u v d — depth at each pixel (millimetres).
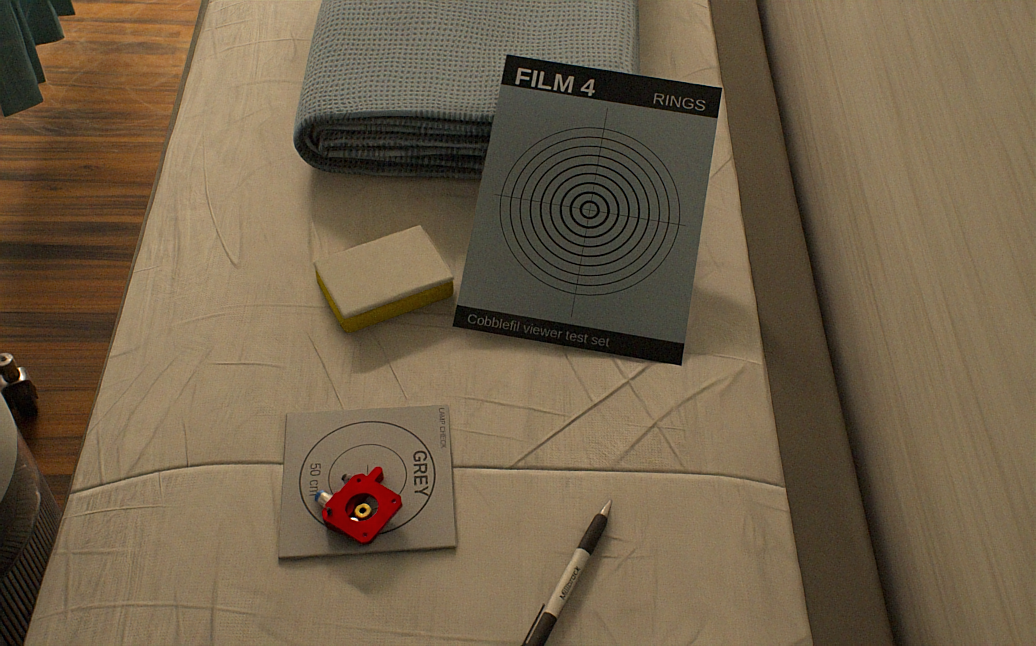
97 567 849
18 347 2053
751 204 1092
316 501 852
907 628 886
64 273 2160
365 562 827
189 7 2660
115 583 833
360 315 942
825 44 1121
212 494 861
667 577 824
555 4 1113
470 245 969
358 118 1028
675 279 960
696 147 992
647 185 983
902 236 902
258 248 1014
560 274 962
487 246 969
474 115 1015
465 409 910
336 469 869
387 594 812
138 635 800
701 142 993
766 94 1219
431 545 831
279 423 898
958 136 800
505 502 859
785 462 910
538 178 985
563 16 1103
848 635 835
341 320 943
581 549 825
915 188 877
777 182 1134
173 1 2672
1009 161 723
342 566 825
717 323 976
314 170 1073
